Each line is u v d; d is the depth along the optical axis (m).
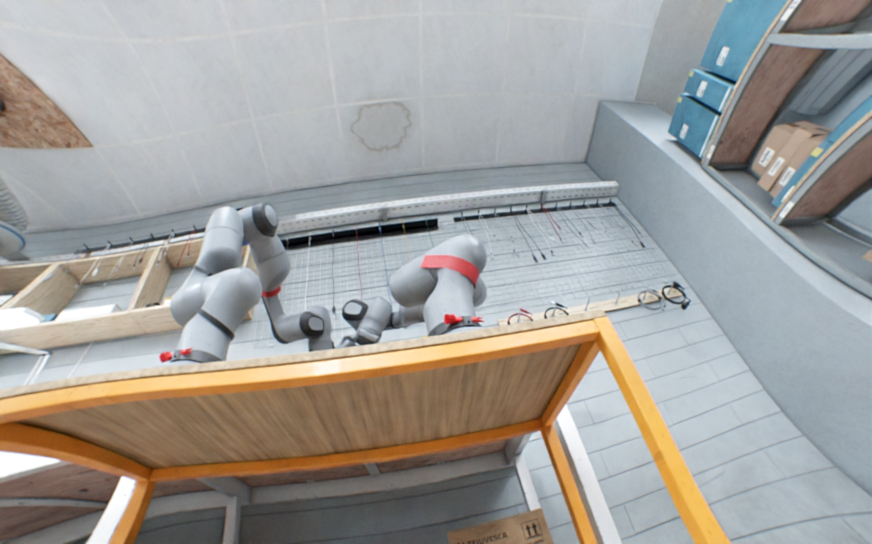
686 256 2.225
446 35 2.283
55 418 0.504
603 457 1.509
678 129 2.259
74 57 1.883
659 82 2.779
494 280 2.240
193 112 2.231
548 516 1.343
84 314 1.741
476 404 0.738
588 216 2.703
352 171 2.896
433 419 0.749
